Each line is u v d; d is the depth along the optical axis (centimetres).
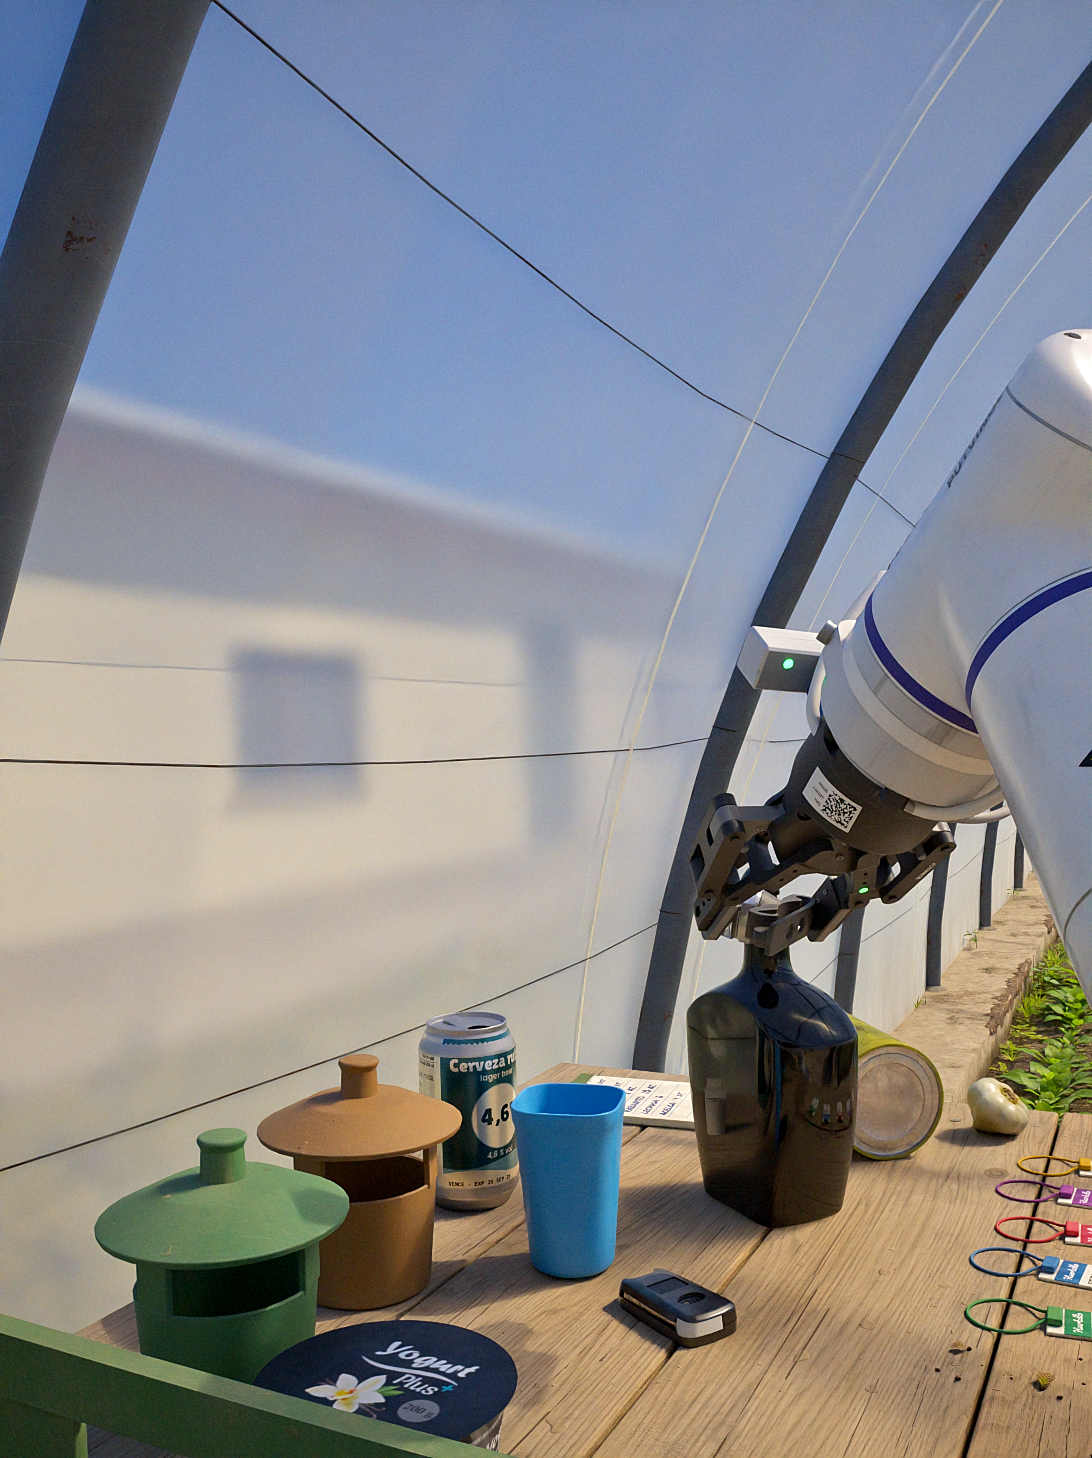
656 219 126.5
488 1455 34.0
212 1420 37.4
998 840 705.1
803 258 157.5
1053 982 550.5
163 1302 55.0
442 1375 49.9
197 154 79.6
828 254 162.4
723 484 174.2
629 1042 224.2
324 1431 35.5
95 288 71.7
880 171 159.7
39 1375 40.7
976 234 198.4
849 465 208.3
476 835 153.1
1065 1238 75.2
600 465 143.0
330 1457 35.4
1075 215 229.2
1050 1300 67.5
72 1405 40.0
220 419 92.0
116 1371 39.1
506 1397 48.2
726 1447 54.6
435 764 138.9
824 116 140.9
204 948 113.6
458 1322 67.2
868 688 54.5
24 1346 41.0
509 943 170.1
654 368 142.3
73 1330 109.4
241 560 100.3
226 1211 55.8
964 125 171.7
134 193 71.0
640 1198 84.6
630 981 218.6
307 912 126.3
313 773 119.7
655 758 198.4
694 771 219.9
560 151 108.8
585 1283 71.7
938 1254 74.1
